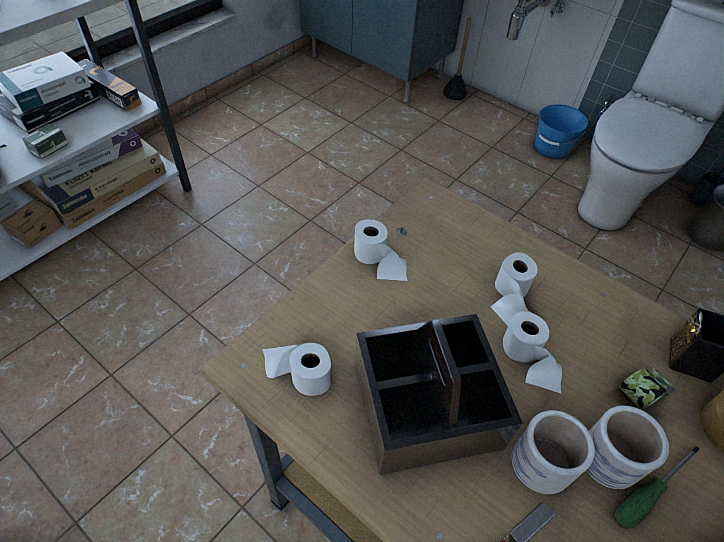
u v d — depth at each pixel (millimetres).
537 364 940
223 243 2239
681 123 2117
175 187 2444
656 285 2180
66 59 2015
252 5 2807
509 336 954
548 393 934
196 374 1852
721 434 867
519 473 828
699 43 2066
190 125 2739
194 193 2423
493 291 1072
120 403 1776
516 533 785
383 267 1087
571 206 2459
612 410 811
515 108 2941
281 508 1574
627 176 2031
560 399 928
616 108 2175
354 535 1327
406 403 872
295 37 3178
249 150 2631
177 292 2070
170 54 2578
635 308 1058
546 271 1111
